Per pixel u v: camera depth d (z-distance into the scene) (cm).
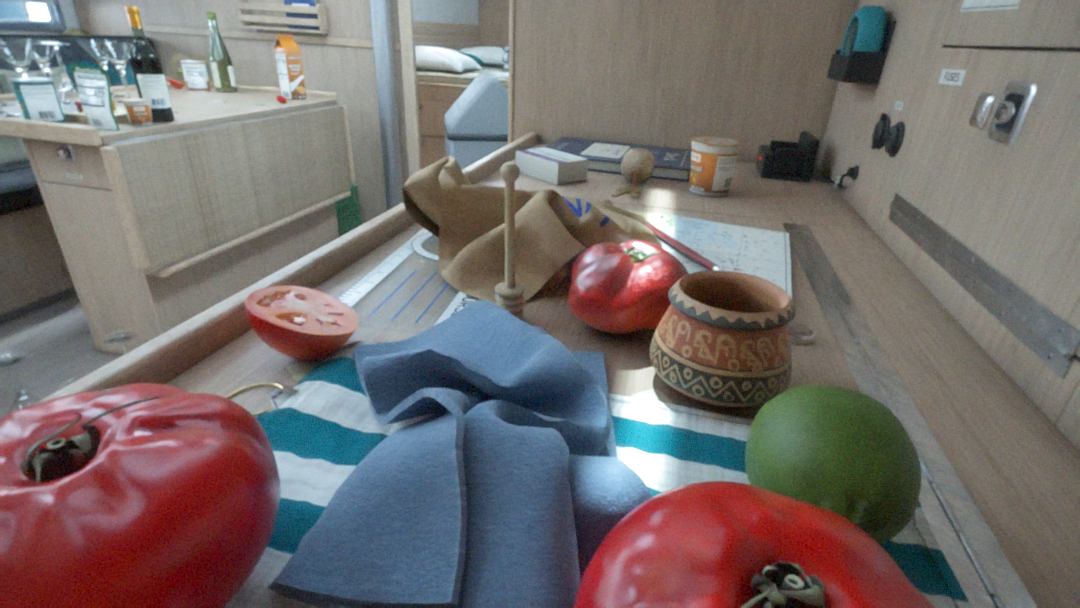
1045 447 30.1
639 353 36.7
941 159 49.9
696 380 29.8
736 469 27.1
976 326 40.8
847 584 13.8
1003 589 21.9
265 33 284.8
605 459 23.1
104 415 18.1
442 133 397.6
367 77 283.3
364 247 49.6
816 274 50.8
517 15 95.6
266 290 33.3
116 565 14.2
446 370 27.3
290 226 228.9
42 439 16.4
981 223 42.0
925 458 28.6
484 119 233.6
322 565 20.2
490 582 18.8
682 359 30.2
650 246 39.4
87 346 189.3
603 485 21.1
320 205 233.0
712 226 60.5
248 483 17.6
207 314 34.4
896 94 63.3
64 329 198.4
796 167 84.4
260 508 17.9
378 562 20.0
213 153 178.6
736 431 29.7
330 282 44.2
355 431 28.1
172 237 168.4
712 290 34.3
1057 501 26.5
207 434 18.3
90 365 179.5
